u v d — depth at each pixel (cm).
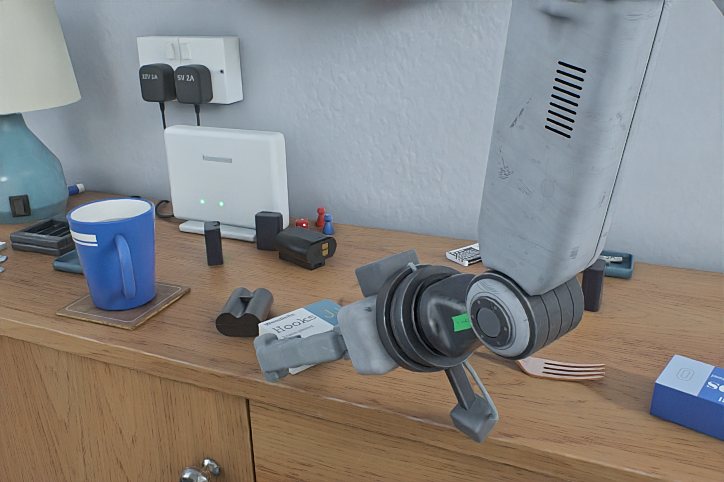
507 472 47.0
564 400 49.6
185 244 82.2
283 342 48.5
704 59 67.2
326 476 54.4
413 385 51.8
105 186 107.0
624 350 56.3
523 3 26.5
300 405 51.9
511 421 47.3
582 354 55.8
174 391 58.4
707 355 55.3
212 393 56.5
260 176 80.7
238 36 88.0
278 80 87.8
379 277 42.4
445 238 82.8
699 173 71.0
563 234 28.6
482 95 77.6
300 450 54.6
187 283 71.0
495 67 75.9
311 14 82.7
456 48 76.9
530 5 26.1
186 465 61.2
